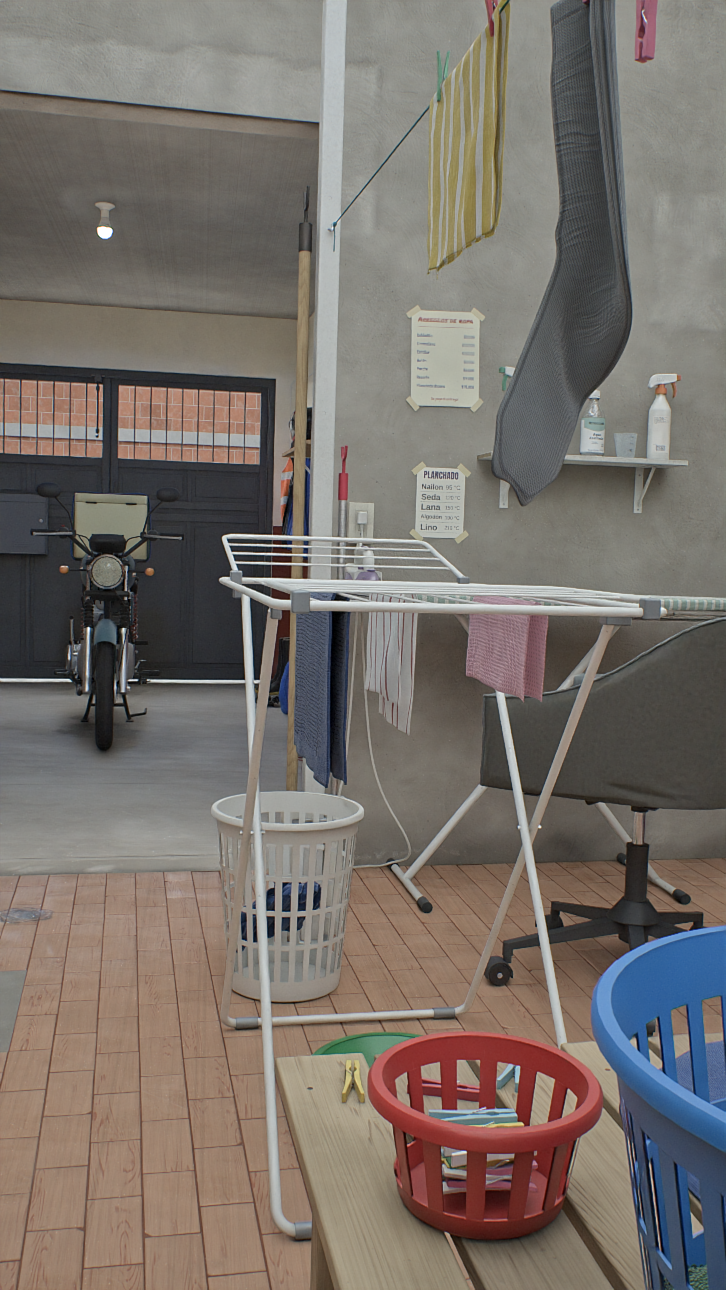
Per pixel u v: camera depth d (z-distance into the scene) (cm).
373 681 235.5
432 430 357.4
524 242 358.0
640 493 371.7
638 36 95.3
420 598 318.4
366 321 350.6
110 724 528.6
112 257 643.8
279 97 340.3
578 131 87.2
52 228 587.4
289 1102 111.6
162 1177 183.5
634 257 365.5
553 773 199.4
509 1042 103.0
